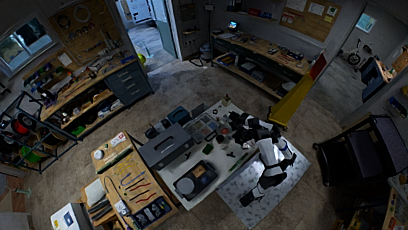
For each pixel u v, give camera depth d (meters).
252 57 1.881
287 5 1.322
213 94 2.344
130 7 3.671
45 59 1.071
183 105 2.218
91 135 1.911
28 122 1.088
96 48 1.581
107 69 1.554
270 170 0.467
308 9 1.150
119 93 1.877
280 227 1.056
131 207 0.705
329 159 1.310
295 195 1.265
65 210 0.721
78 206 0.843
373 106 1.103
